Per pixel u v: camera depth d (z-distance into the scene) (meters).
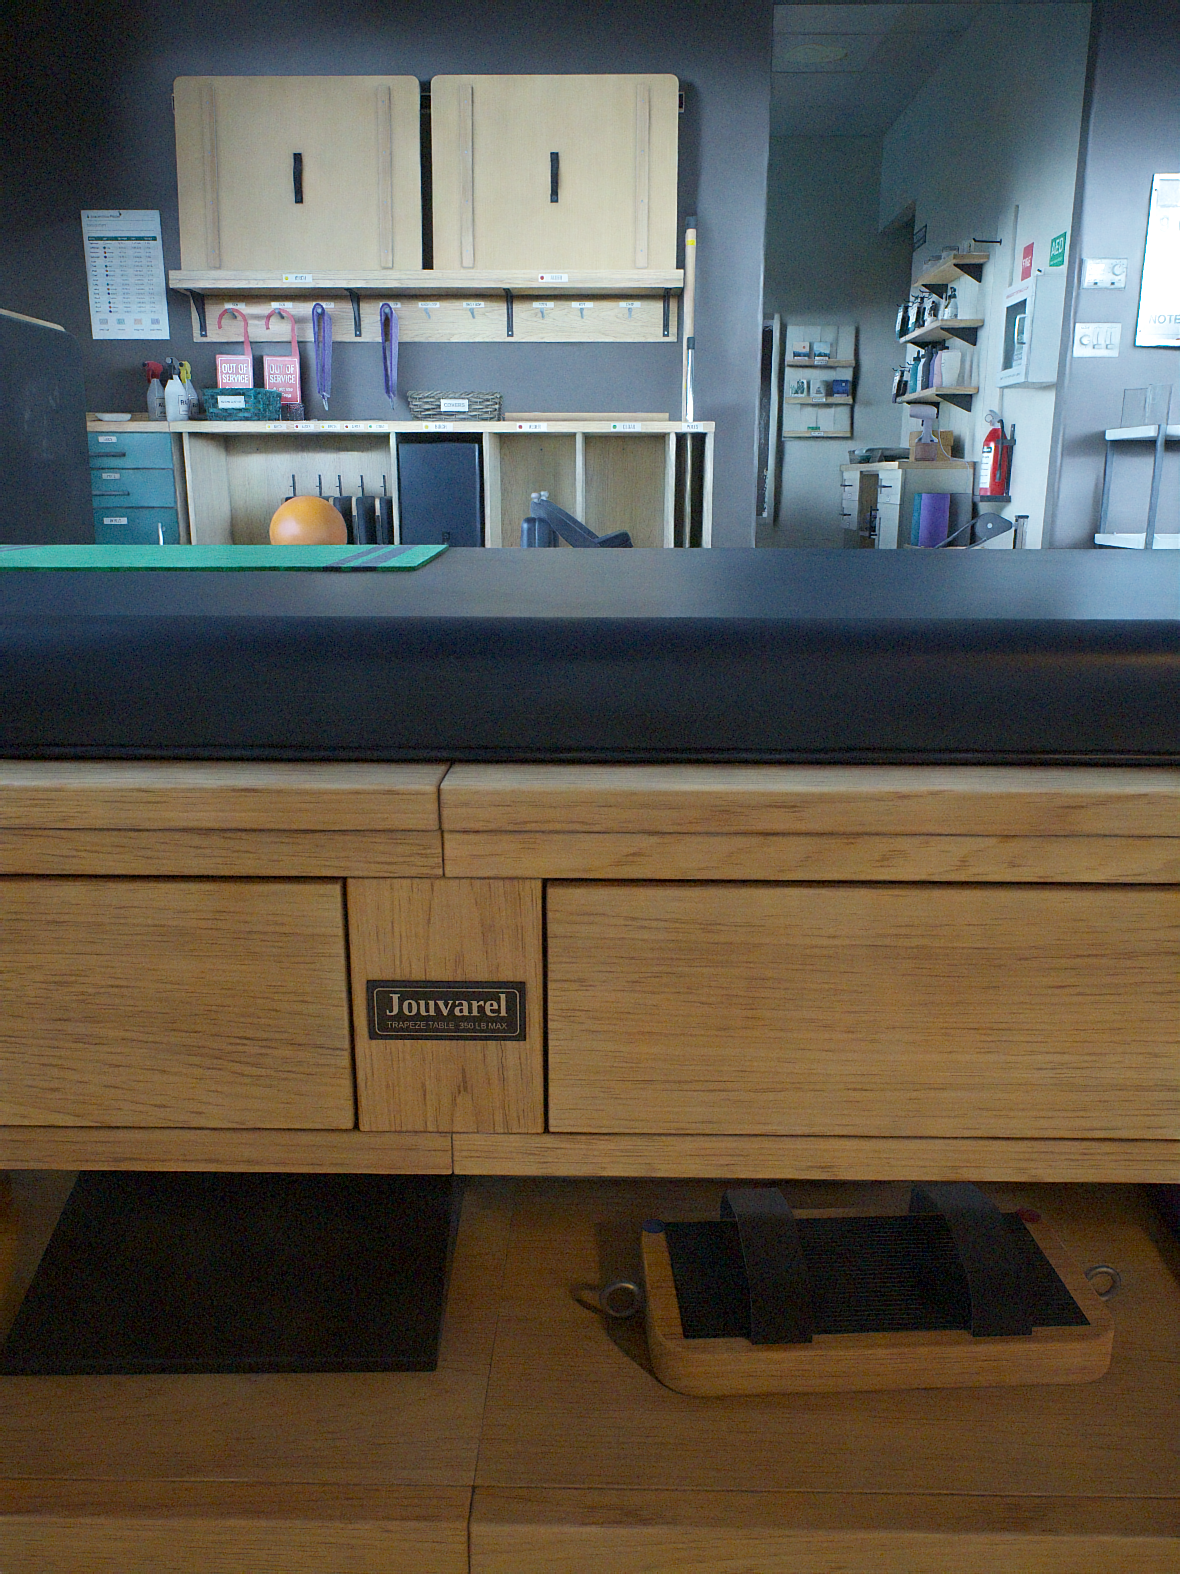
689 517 4.206
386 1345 0.767
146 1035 0.564
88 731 0.562
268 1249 0.828
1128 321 4.259
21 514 2.569
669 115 4.044
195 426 3.982
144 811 0.531
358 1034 0.564
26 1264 0.869
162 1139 0.580
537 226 4.105
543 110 4.050
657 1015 0.556
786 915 0.542
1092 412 4.339
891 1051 0.558
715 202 4.187
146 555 0.969
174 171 4.196
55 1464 0.693
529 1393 0.747
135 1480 0.683
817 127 7.585
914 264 6.937
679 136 4.136
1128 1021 0.552
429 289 4.150
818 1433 0.716
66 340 2.761
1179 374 4.301
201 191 4.109
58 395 2.726
